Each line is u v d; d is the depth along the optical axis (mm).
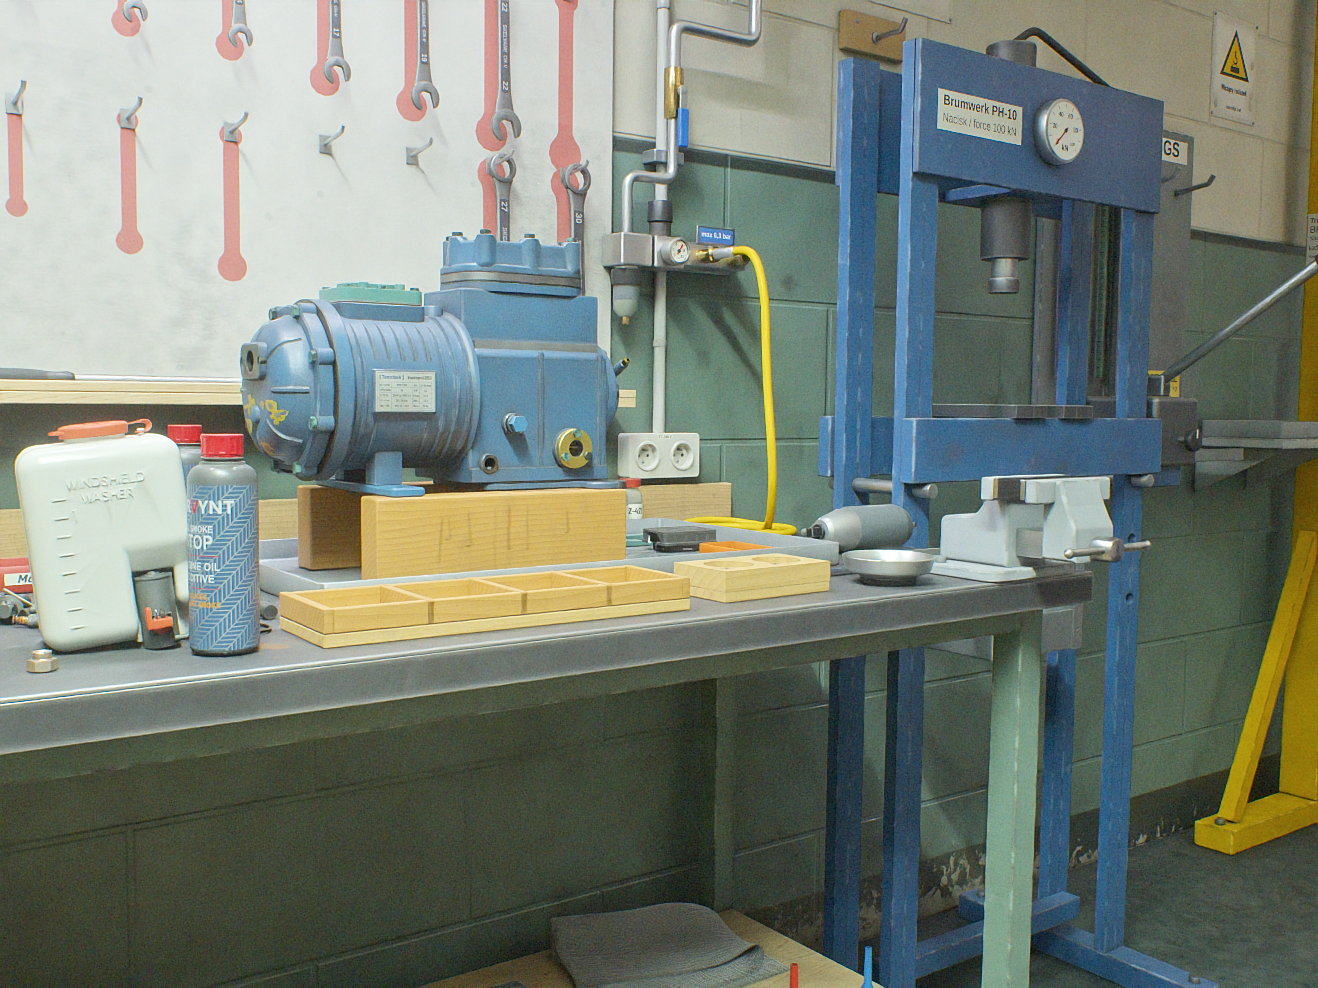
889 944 2011
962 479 1990
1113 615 2324
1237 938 2552
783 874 2384
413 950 1934
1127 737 2357
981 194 2123
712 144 2167
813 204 2313
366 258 1795
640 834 2177
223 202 1672
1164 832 3149
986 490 1521
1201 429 3123
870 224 2053
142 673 966
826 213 2334
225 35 1658
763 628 1296
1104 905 2360
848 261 2031
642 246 2005
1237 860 2992
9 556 1540
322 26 1734
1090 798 2952
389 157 1805
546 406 1525
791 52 2257
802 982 1906
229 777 1747
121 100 1589
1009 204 2127
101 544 1028
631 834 2165
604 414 1576
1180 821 3190
